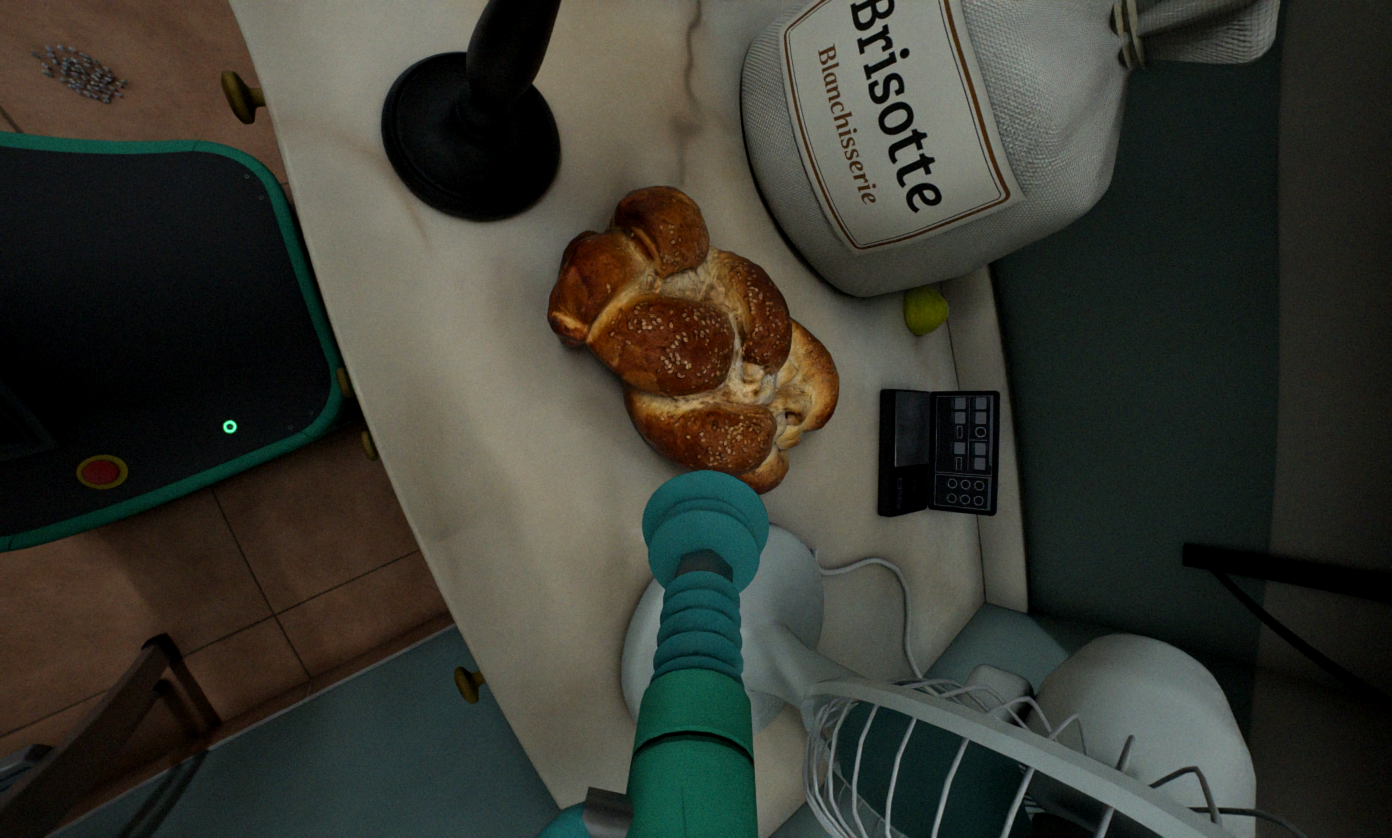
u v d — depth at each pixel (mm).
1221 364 351
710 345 265
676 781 56
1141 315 391
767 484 340
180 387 576
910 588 512
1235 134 294
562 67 280
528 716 280
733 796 55
